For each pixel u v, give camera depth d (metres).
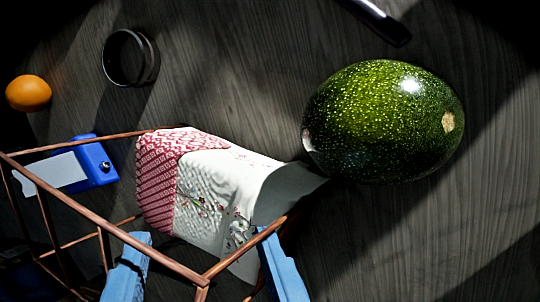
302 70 0.212
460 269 0.233
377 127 0.120
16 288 2.446
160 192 0.258
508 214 0.194
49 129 0.426
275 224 0.161
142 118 0.315
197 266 0.412
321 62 0.202
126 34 0.257
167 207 0.264
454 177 0.201
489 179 0.190
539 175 0.172
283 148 0.253
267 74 0.226
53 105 0.389
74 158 0.362
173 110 0.289
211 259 0.387
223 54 0.233
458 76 0.168
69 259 2.936
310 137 0.145
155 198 0.266
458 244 0.223
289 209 0.195
